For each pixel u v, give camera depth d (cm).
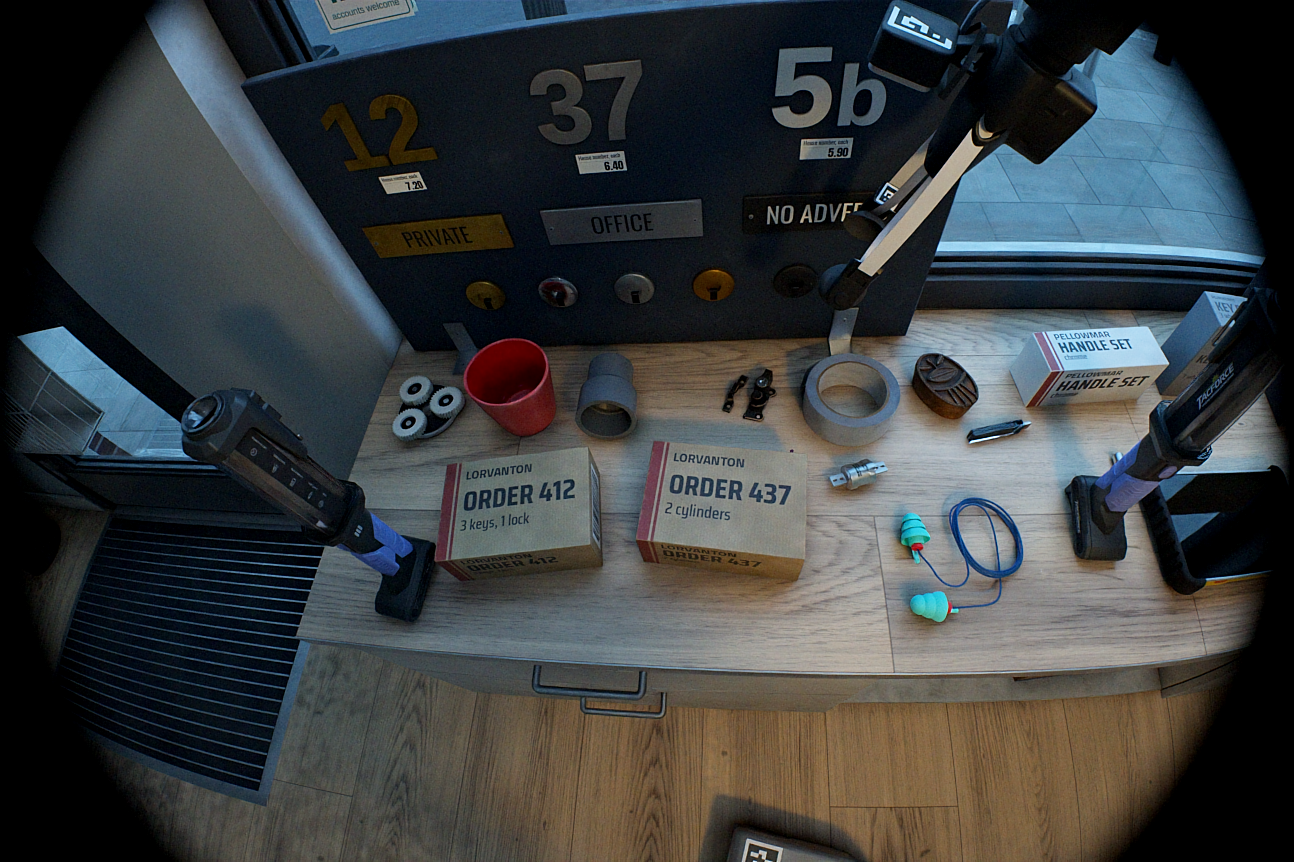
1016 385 69.2
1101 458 62.5
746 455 61.2
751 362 76.7
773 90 49.0
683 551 58.2
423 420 75.3
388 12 51.3
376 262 70.2
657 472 61.4
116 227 61.8
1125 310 73.5
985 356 72.4
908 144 52.1
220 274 68.8
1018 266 71.5
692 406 74.0
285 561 141.2
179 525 151.7
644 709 113.1
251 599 136.4
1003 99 30.1
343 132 54.3
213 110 50.8
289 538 144.8
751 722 109.3
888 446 67.3
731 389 73.1
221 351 83.4
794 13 43.2
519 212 62.6
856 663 54.8
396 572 60.2
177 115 49.3
